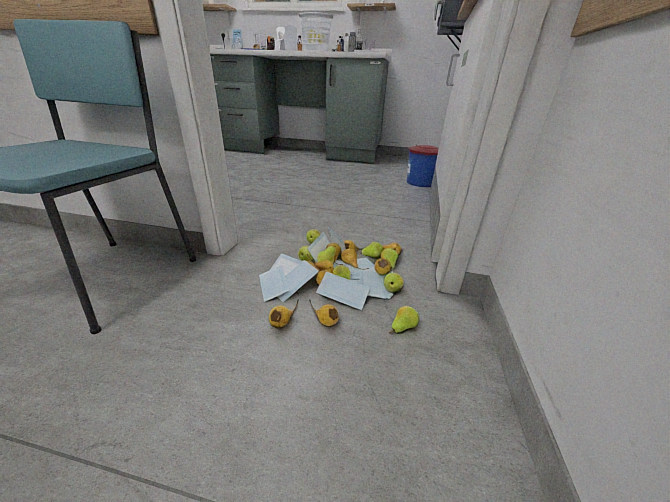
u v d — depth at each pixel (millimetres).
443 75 2912
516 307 829
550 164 761
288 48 2719
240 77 2848
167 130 1113
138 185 1265
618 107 548
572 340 575
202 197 1199
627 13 537
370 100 2678
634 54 531
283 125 3499
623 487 427
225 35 3162
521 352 765
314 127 3427
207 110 1091
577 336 562
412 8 2733
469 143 976
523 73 780
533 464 636
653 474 387
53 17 997
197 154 1113
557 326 628
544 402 637
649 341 416
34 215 1496
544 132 822
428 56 2870
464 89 1154
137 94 930
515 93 803
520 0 721
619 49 572
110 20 958
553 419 599
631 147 502
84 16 972
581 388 533
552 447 581
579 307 568
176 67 981
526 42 751
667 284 402
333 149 3019
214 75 2896
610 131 559
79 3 957
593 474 482
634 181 484
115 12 943
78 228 1467
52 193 754
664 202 425
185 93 1015
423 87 2996
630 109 518
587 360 528
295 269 1159
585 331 543
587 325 540
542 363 664
